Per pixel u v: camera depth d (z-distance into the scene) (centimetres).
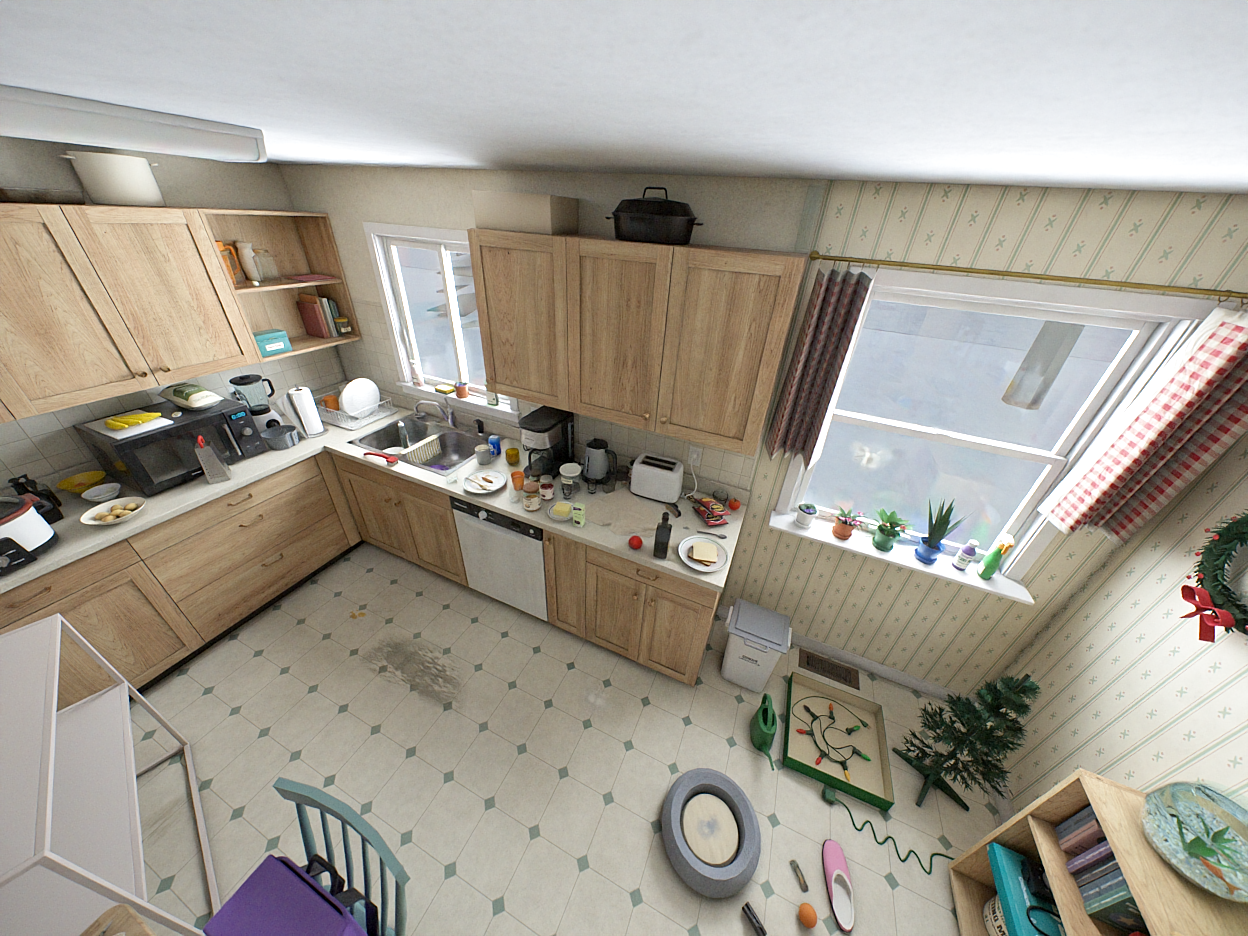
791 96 56.0
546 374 194.2
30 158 166.5
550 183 183.4
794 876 159.2
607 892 152.5
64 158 173.8
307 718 197.5
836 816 176.3
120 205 178.2
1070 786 119.5
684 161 124.5
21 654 126.0
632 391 179.6
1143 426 129.8
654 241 153.1
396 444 278.4
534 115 77.4
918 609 205.8
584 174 176.0
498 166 175.6
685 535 193.5
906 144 80.5
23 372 160.1
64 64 62.6
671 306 155.1
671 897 152.3
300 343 259.9
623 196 173.7
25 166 165.9
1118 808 109.3
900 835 171.9
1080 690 158.6
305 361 281.1
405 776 179.8
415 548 264.3
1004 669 201.8
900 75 46.0
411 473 224.7
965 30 35.0
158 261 186.0
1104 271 127.3
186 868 151.1
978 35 35.7
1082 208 123.3
